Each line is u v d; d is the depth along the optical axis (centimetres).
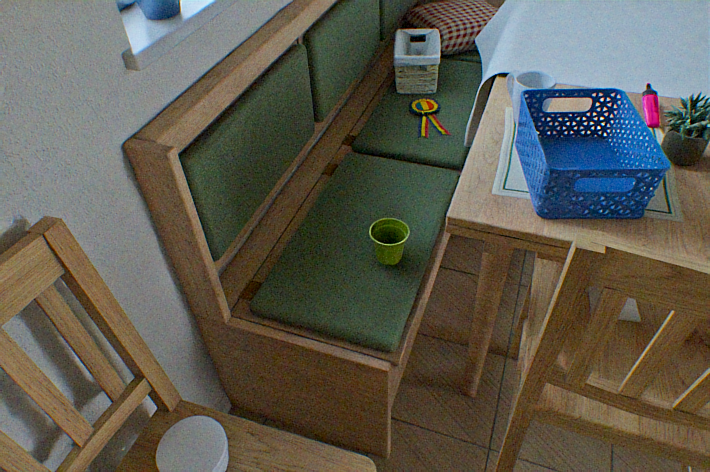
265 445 96.6
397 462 138.6
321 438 144.2
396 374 140.2
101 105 85.3
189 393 130.7
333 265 127.4
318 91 148.7
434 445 141.4
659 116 113.8
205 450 89.2
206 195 105.5
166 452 89.3
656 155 89.9
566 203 91.4
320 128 163.2
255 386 137.6
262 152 123.9
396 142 164.7
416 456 139.5
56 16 74.3
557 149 108.4
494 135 114.3
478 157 108.7
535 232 91.9
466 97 183.0
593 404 99.5
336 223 138.4
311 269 126.8
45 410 78.3
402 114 176.7
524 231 92.4
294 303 119.4
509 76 116.2
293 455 95.0
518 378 131.6
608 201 90.5
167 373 119.6
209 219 108.4
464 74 195.3
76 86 80.0
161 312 112.6
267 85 120.1
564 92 105.1
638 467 134.9
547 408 99.6
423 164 161.5
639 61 135.6
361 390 119.1
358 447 140.6
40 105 74.9
